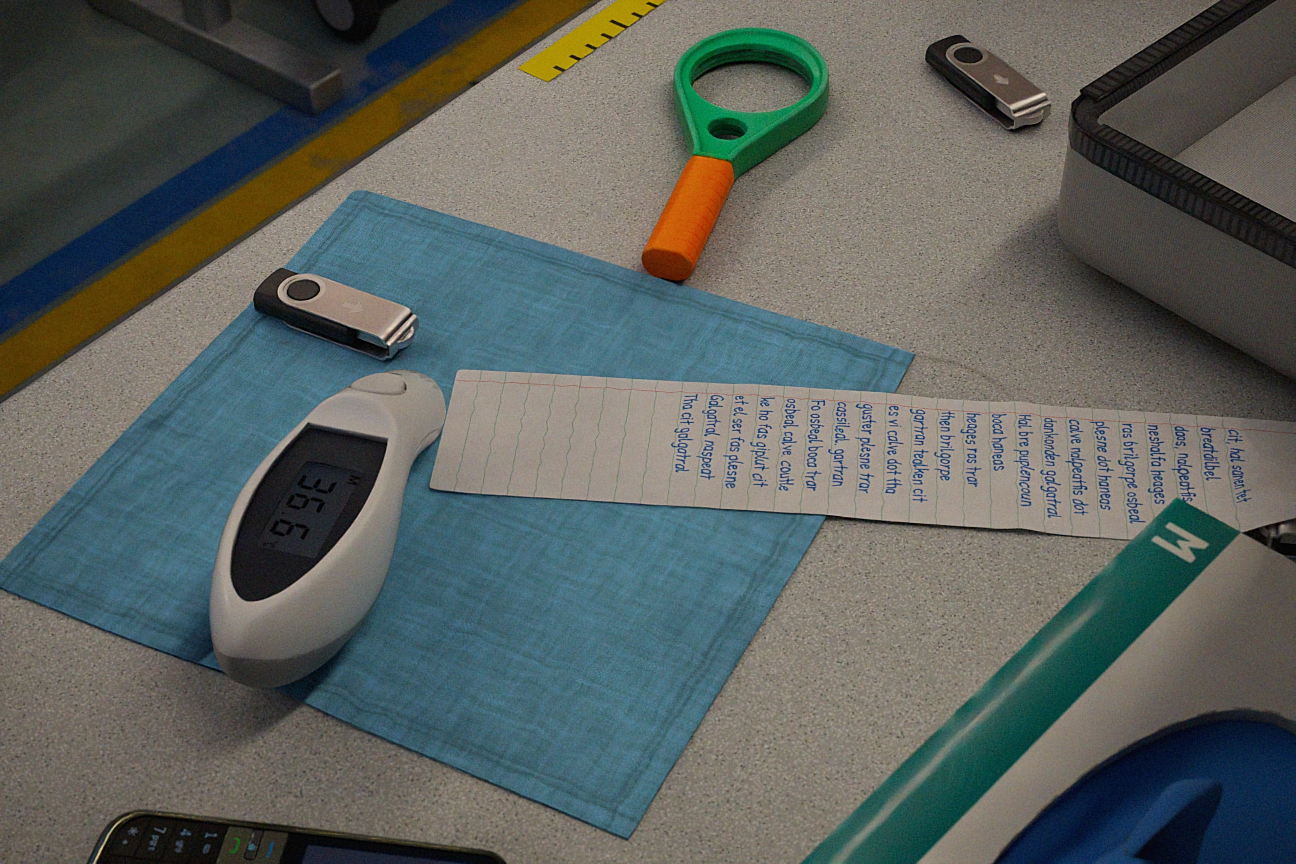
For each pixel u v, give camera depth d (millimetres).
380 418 639
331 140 2361
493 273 760
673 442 694
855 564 657
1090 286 754
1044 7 887
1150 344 732
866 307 747
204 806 591
